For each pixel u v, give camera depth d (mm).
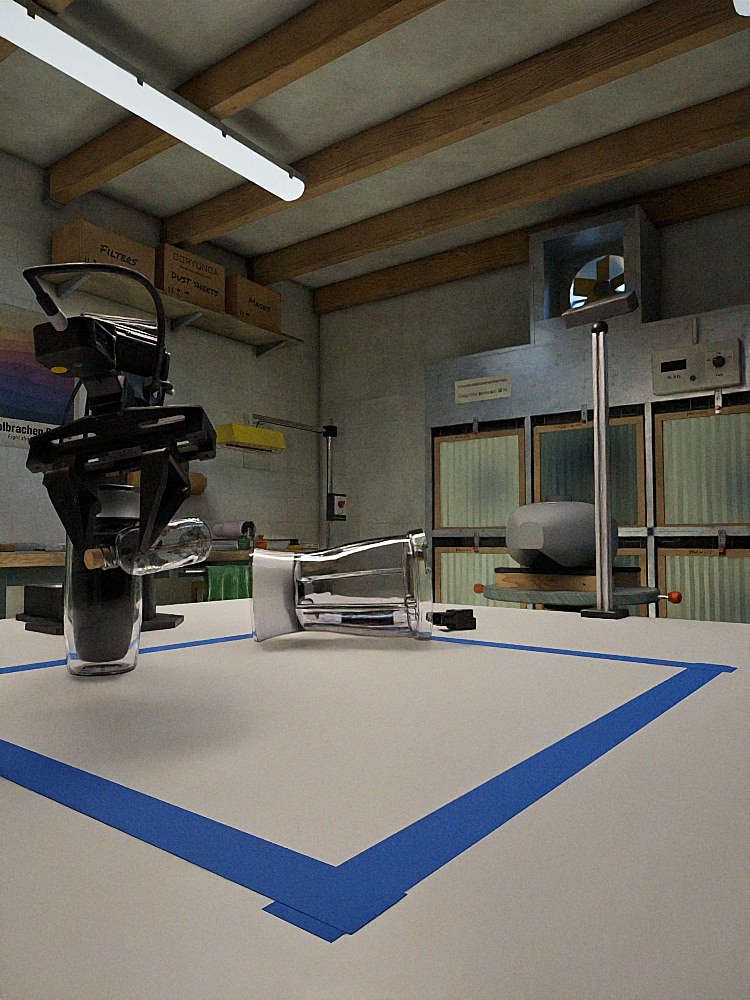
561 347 3111
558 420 3458
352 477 4224
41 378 2932
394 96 2490
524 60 2298
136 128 2574
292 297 4233
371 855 271
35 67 2338
